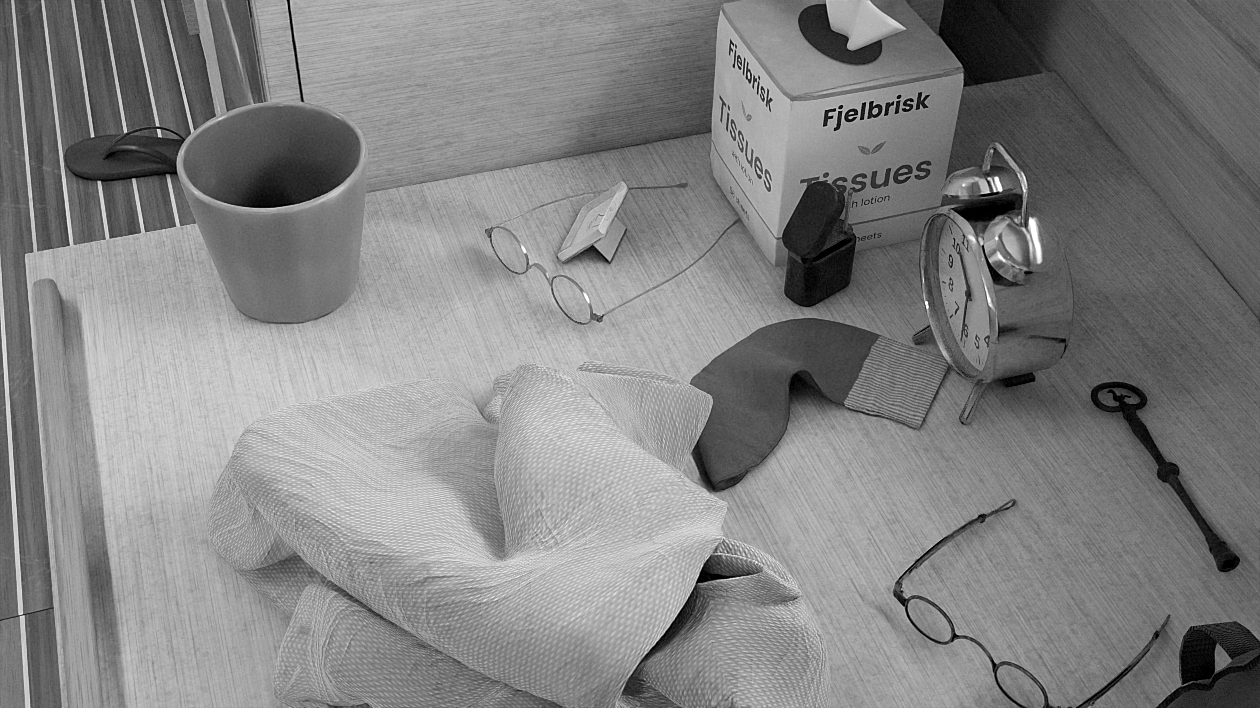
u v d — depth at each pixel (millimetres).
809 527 803
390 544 667
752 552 666
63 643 719
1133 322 930
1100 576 783
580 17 981
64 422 824
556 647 624
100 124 2508
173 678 725
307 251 866
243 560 740
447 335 908
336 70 948
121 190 2376
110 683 722
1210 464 843
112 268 947
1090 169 1047
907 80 896
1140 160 1042
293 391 870
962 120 1088
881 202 952
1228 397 883
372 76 959
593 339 908
